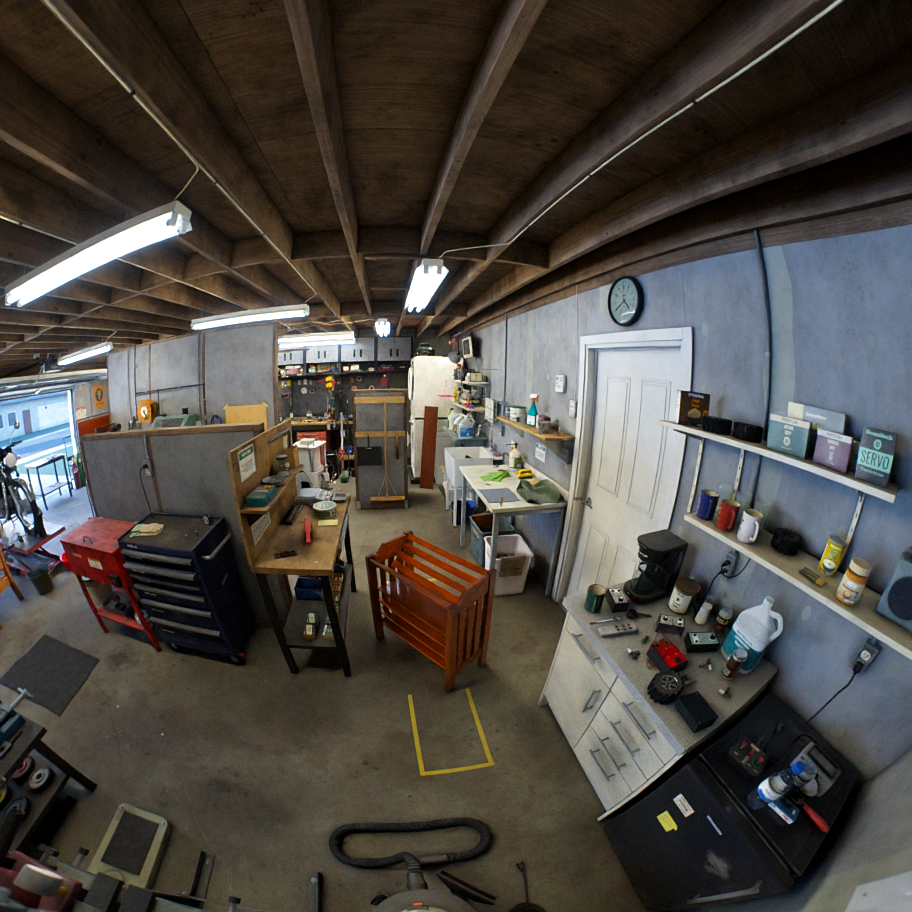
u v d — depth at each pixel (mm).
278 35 226
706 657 801
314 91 372
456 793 959
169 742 786
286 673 1651
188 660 1462
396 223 1601
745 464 952
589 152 673
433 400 5364
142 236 605
